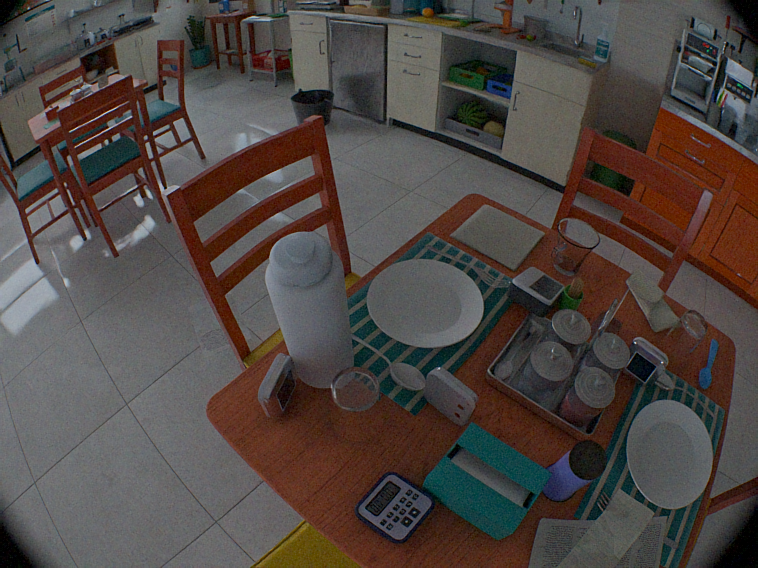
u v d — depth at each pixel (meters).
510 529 0.366
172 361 1.446
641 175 0.880
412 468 0.484
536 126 2.110
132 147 1.831
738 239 1.510
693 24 1.319
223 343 1.519
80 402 1.263
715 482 0.971
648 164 0.848
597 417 0.505
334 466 0.486
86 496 0.989
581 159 0.960
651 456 0.449
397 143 2.695
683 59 1.428
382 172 2.411
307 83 3.137
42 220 2.178
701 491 0.376
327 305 0.442
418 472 0.480
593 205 2.237
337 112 3.105
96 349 1.456
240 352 0.935
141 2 3.551
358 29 2.486
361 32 2.488
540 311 0.617
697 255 1.762
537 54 1.809
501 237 0.806
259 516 1.048
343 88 2.924
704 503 0.378
